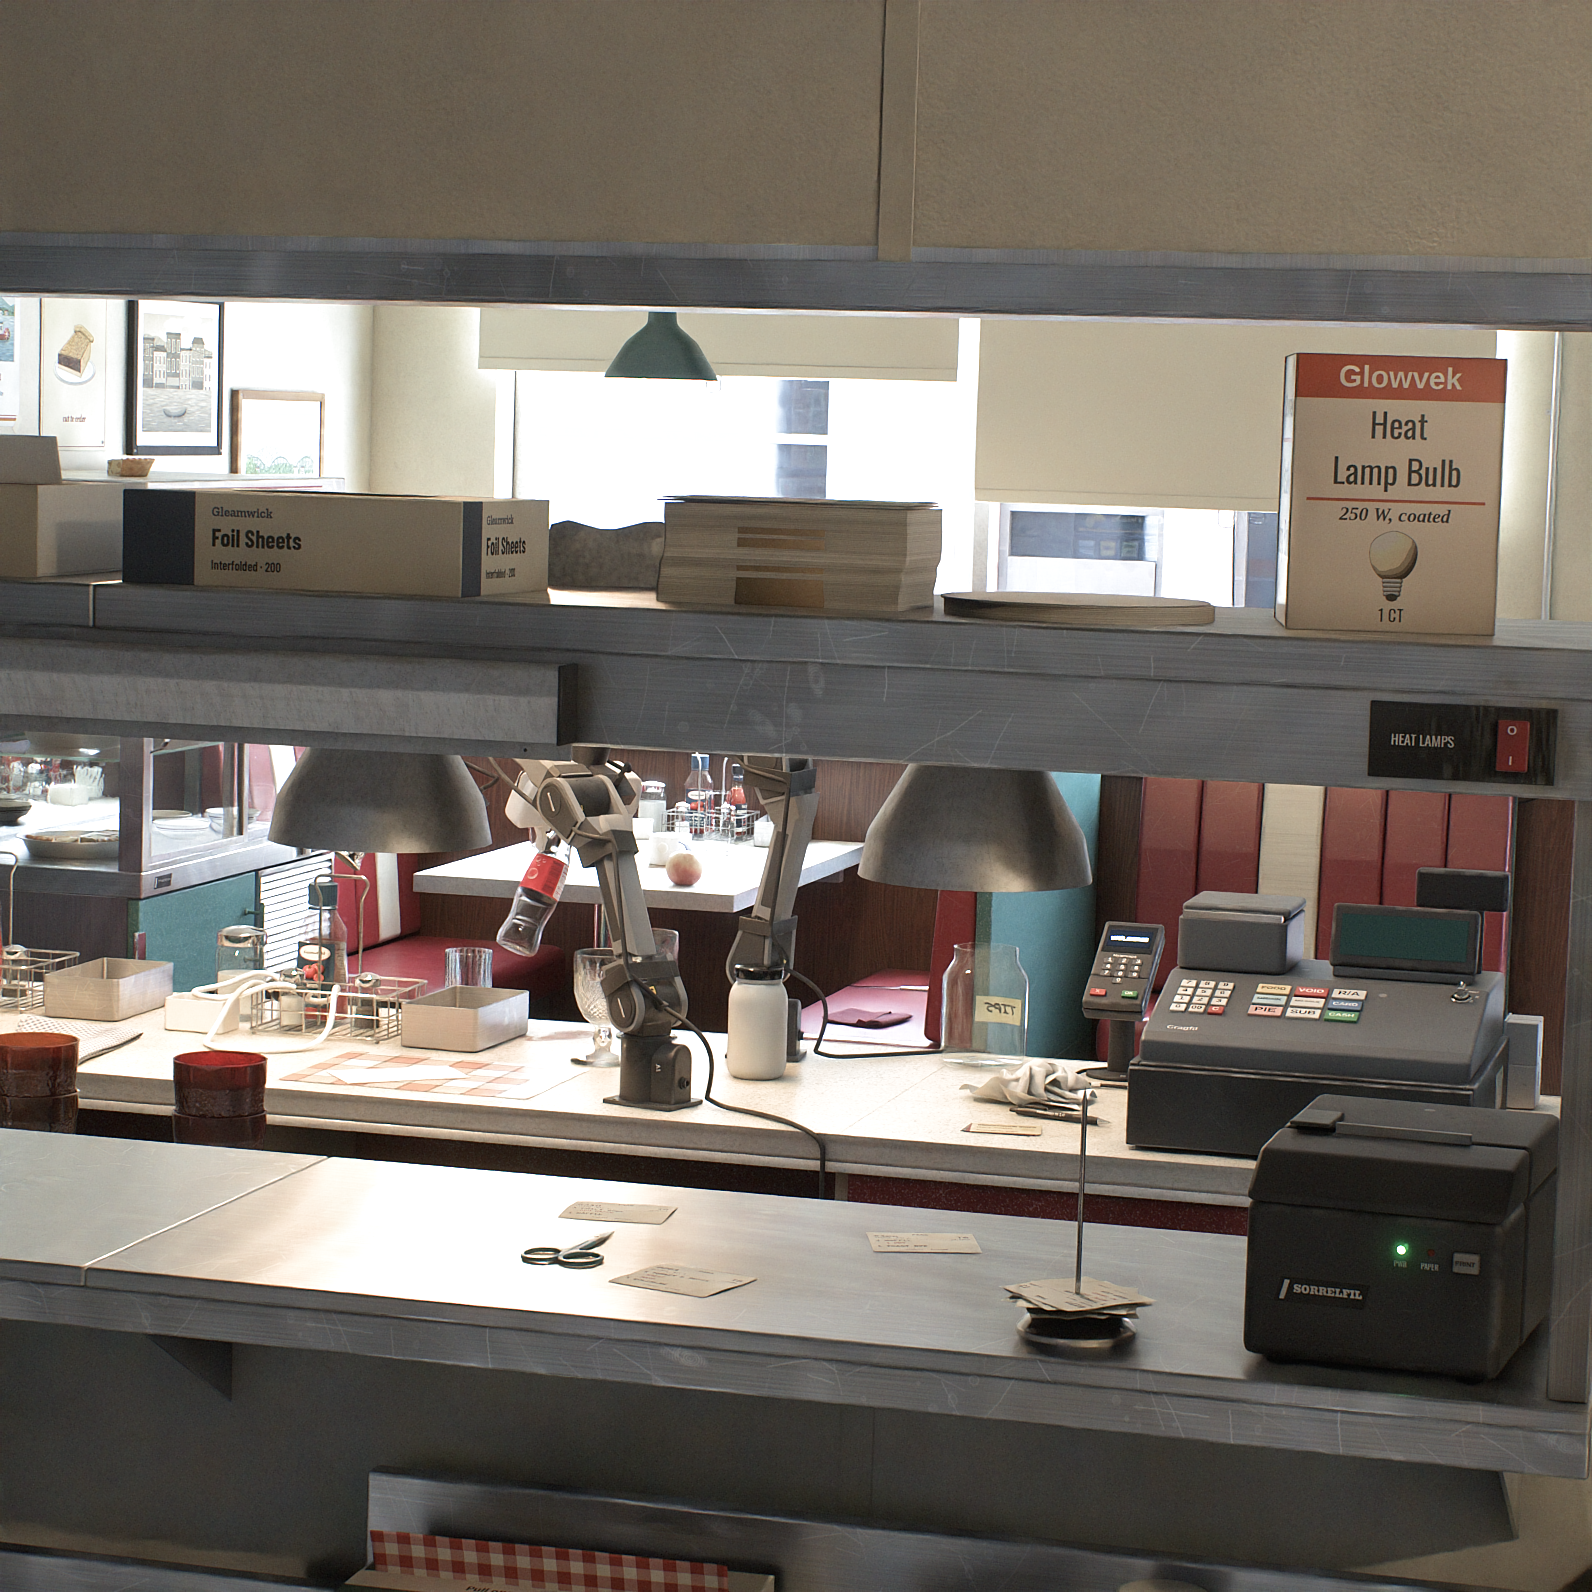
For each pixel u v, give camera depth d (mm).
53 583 2524
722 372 9204
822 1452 2681
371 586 2489
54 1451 2846
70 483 2652
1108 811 9101
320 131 2702
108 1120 5397
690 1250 2665
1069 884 2506
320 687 2446
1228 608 2641
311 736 2480
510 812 5249
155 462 8370
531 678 2406
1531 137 2474
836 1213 2804
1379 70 2497
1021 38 2559
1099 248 2557
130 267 2746
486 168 2670
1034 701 2349
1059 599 2449
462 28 2667
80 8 2744
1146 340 8921
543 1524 2694
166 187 2737
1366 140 2503
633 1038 4774
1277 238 2524
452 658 2451
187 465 8527
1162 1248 2717
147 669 2477
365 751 2614
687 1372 2448
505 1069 5008
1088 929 9012
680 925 9419
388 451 9526
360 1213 2755
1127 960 5080
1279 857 8837
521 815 5236
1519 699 2269
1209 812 8890
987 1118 4766
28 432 7796
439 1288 2527
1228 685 2316
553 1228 2723
